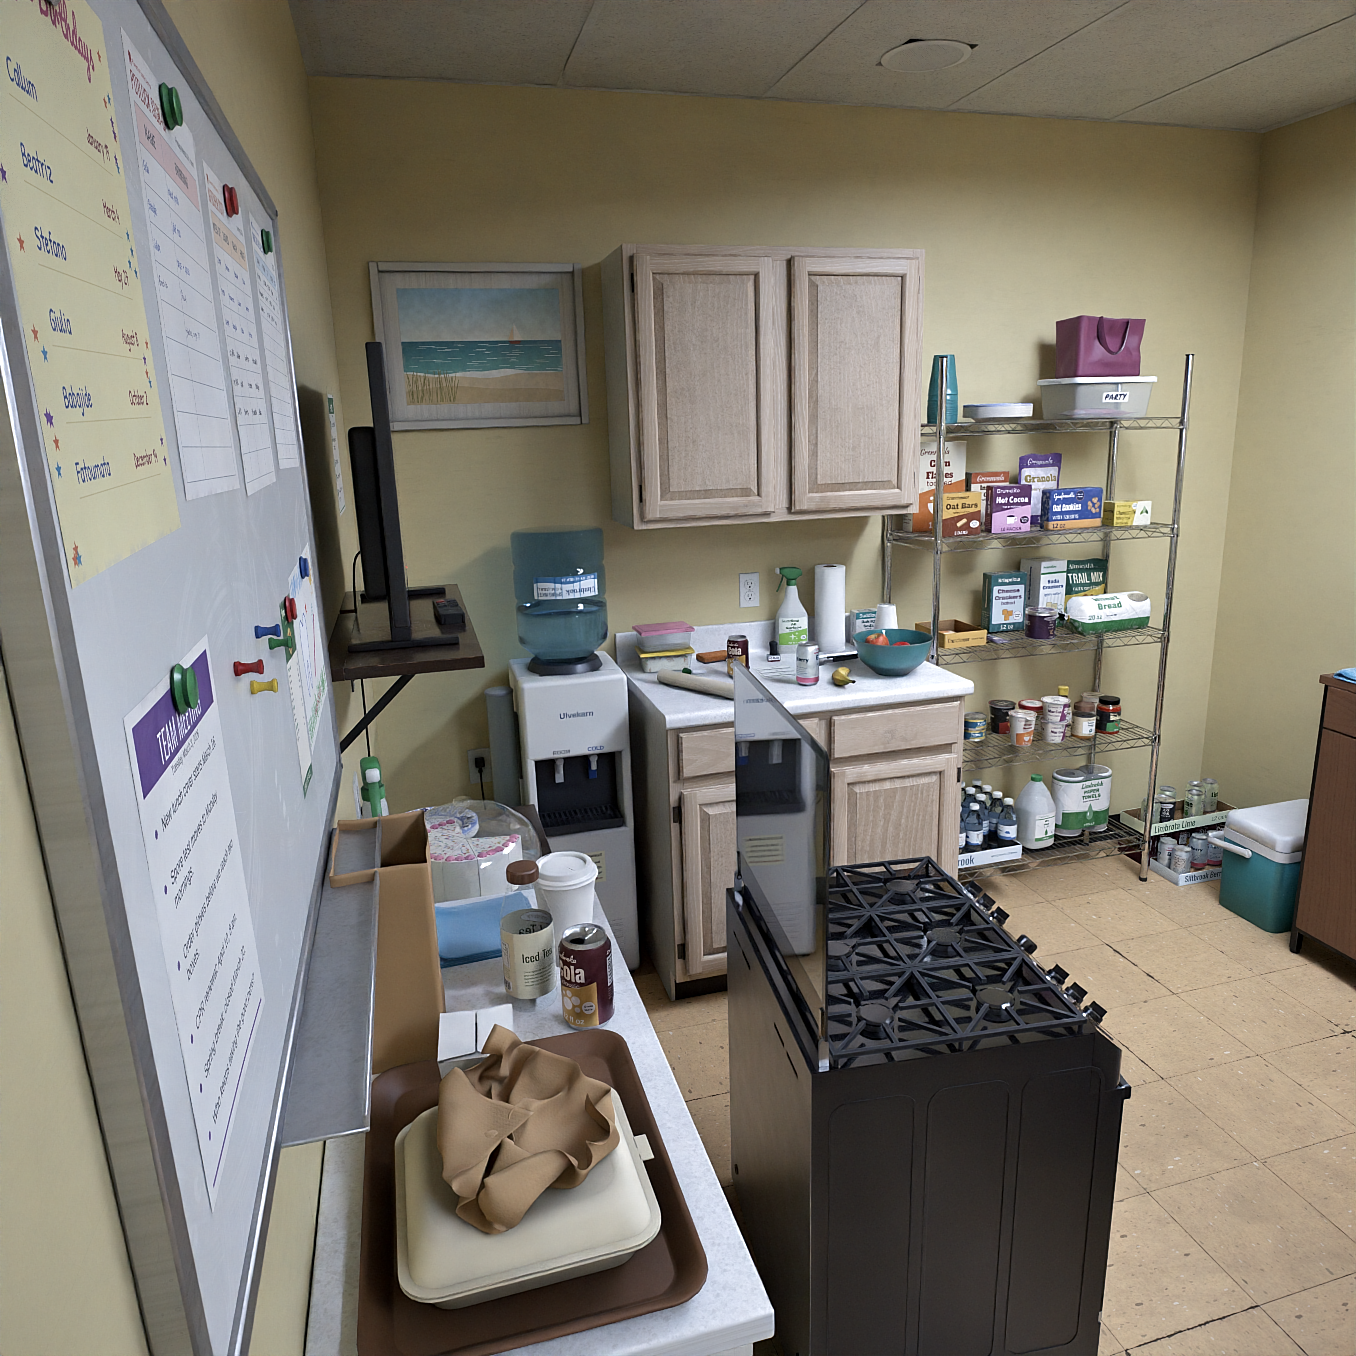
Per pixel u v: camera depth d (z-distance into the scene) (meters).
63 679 0.375
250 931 0.704
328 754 1.374
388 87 2.649
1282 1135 2.296
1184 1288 1.903
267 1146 0.681
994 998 1.603
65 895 0.391
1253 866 3.209
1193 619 3.793
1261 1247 1.989
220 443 0.776
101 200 0.502
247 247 1.038
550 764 2.947
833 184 3.036
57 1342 0.355
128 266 0.545
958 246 3.192
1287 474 3.449
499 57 2.525
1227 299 3.513
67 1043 0.395
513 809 2.438
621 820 2.921
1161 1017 2.763
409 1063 1.153
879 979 1.696
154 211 0.621
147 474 0.544
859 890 1.979
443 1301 0.823
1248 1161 2.221
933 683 2.837
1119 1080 1.573
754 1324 0.836
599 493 3.056
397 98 2.661
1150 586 3.703
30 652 0.368
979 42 2.514
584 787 2.993
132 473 0.515
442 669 1.550
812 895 1.472
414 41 2.399
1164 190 3.348
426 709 3.062
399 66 2.563
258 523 0.938
